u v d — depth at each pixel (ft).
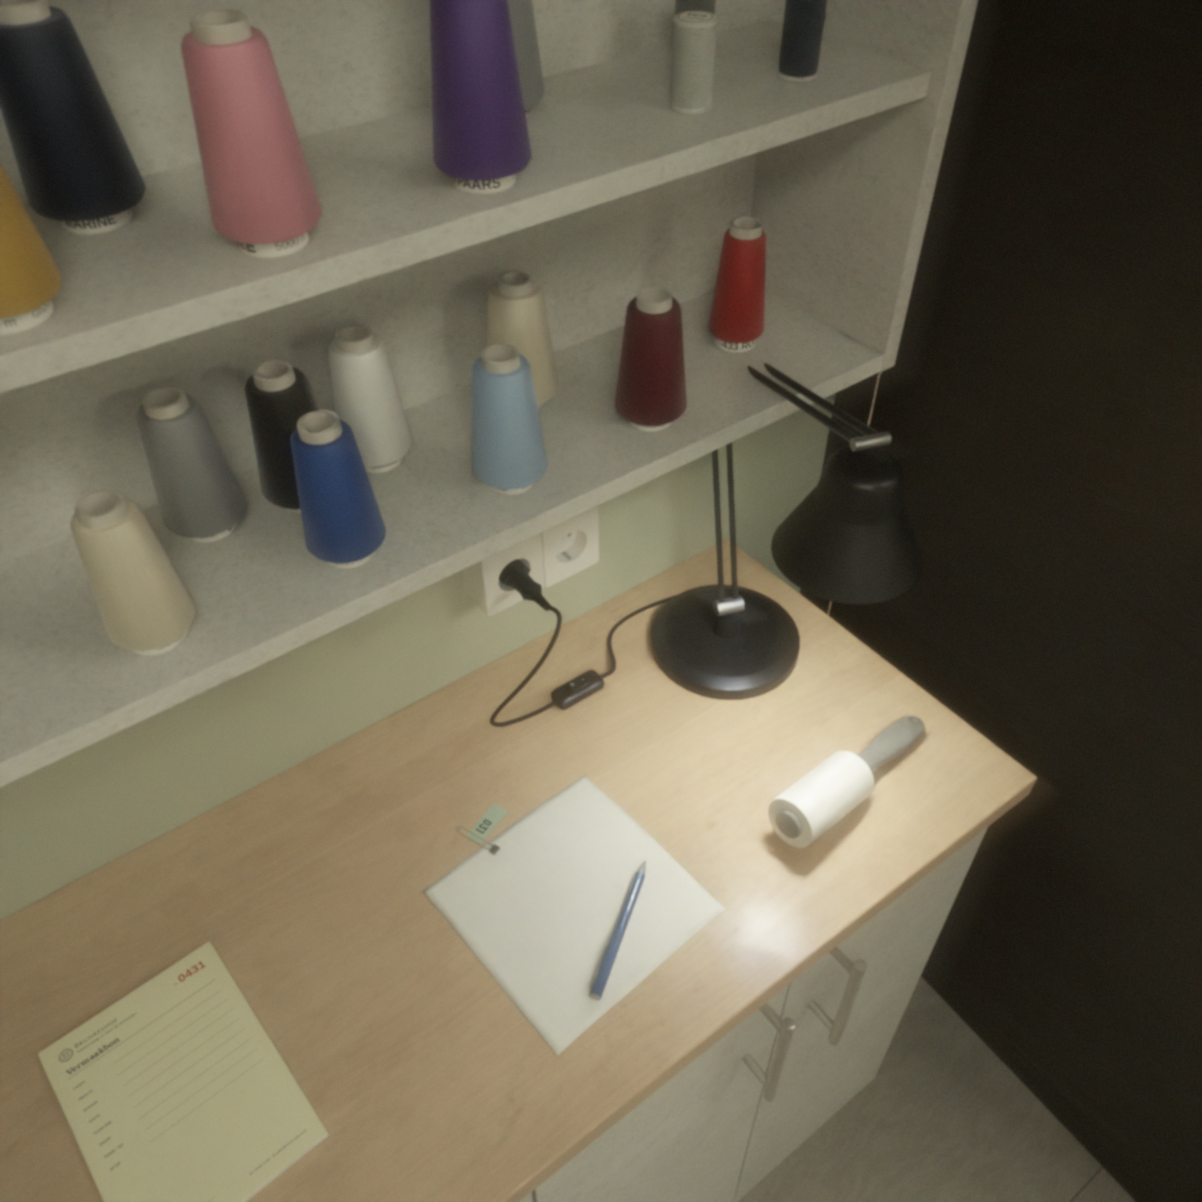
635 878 3.113
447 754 3.503
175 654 2.200
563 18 2.492
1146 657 3.738
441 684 3.710
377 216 1.980
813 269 3.130
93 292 1.767
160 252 1.875
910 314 4.000
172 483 2.311
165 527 2.504
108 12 1.940
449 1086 2.722
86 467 2.407
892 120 2.683
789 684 3.713
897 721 3.509
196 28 1.623
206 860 3.219
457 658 3.681
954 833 3.260
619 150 2.204
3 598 2.330
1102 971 4.639
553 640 3.239
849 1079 4.854
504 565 3.319
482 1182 2.559
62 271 1.823
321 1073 2.751
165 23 2.003
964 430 4.010
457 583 3.455
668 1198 3.935
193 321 1.768
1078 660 4.007
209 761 3.233
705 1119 3.591
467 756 3.496
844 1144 5.356
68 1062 2.764
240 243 1.859
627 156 2.180
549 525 2.569
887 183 2.778
